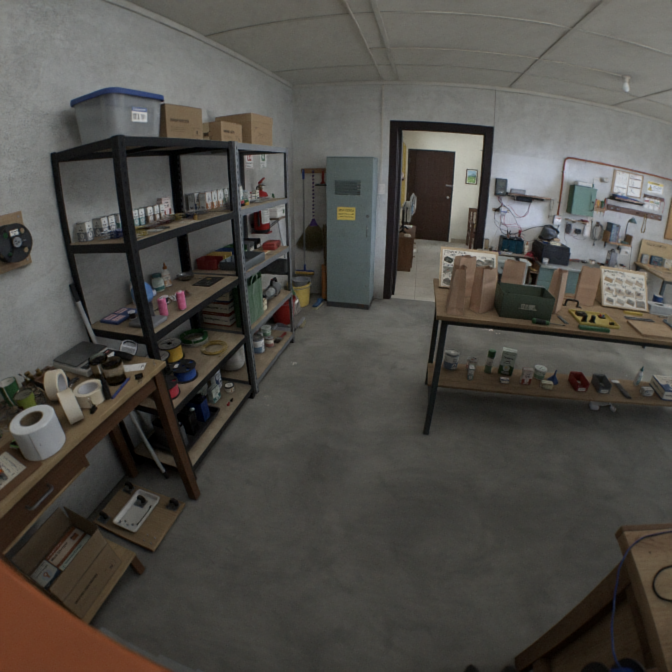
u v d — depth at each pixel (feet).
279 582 4.335
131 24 4.355
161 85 5.561
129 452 6.084
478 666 3.109
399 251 17.986
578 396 7.155
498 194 11.621
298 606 4.012
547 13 4.388
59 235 4.217
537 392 7.389
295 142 12.631
